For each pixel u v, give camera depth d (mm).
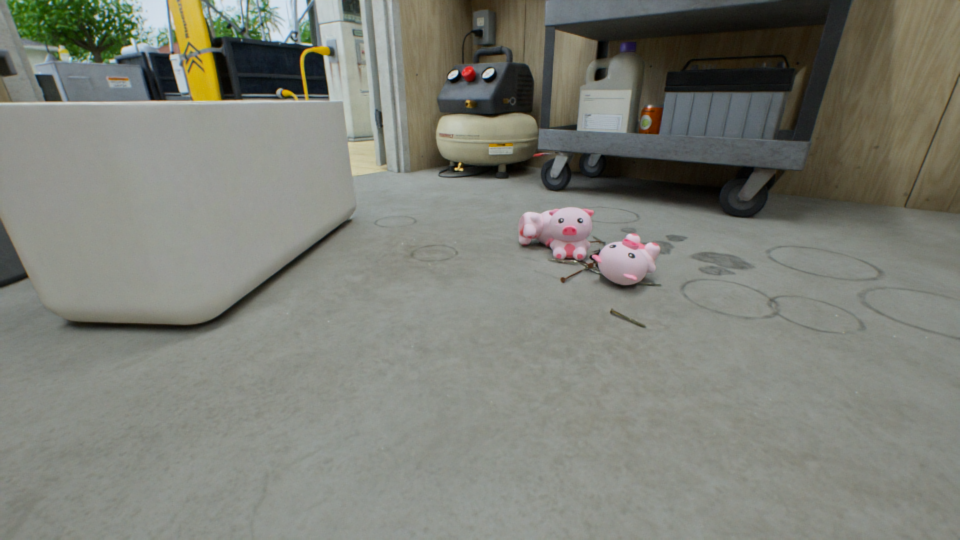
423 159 1639
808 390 406
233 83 2922
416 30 1463
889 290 618
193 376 425
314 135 735
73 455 331
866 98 1066
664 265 709
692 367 441
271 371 433
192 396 397
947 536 271
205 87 2965
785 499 296
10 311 553
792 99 1155
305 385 412
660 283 640
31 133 401
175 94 3998
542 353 464
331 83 2647
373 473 316
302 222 699
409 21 1429
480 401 391
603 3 986
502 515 284
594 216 1002
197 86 3037
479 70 1408
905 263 720
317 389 406
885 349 473
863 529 275
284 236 643
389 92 1469
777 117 901
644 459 328
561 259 723
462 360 452
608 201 1148
